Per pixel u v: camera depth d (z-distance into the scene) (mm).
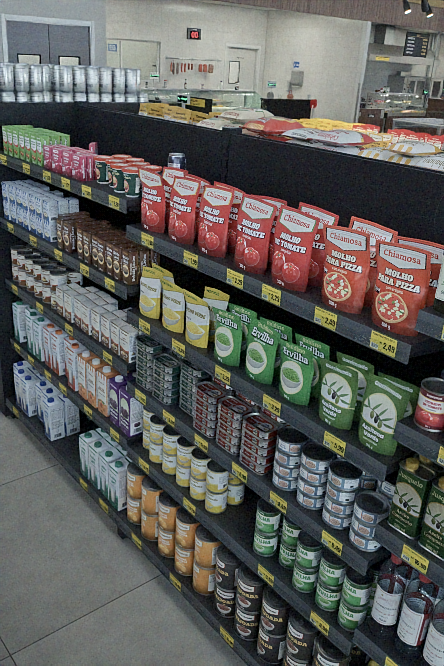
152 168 2050
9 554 2422
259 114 2484
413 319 1302
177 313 1978
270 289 1563
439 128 13475
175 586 2206
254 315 1782
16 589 2267
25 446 3085
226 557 1981
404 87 19059
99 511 2680
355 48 13716
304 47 14799
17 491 2769
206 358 1848
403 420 1349
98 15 9589
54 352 2798
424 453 1305
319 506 1671
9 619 2145
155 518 2311
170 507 2186
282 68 15469
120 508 2496
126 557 2444
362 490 1629
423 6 7312
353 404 1494
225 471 1994
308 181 1926
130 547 2495
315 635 1743
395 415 1396
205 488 2096
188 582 2177
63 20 9267
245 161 2126
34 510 2662
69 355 2659
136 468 2381
